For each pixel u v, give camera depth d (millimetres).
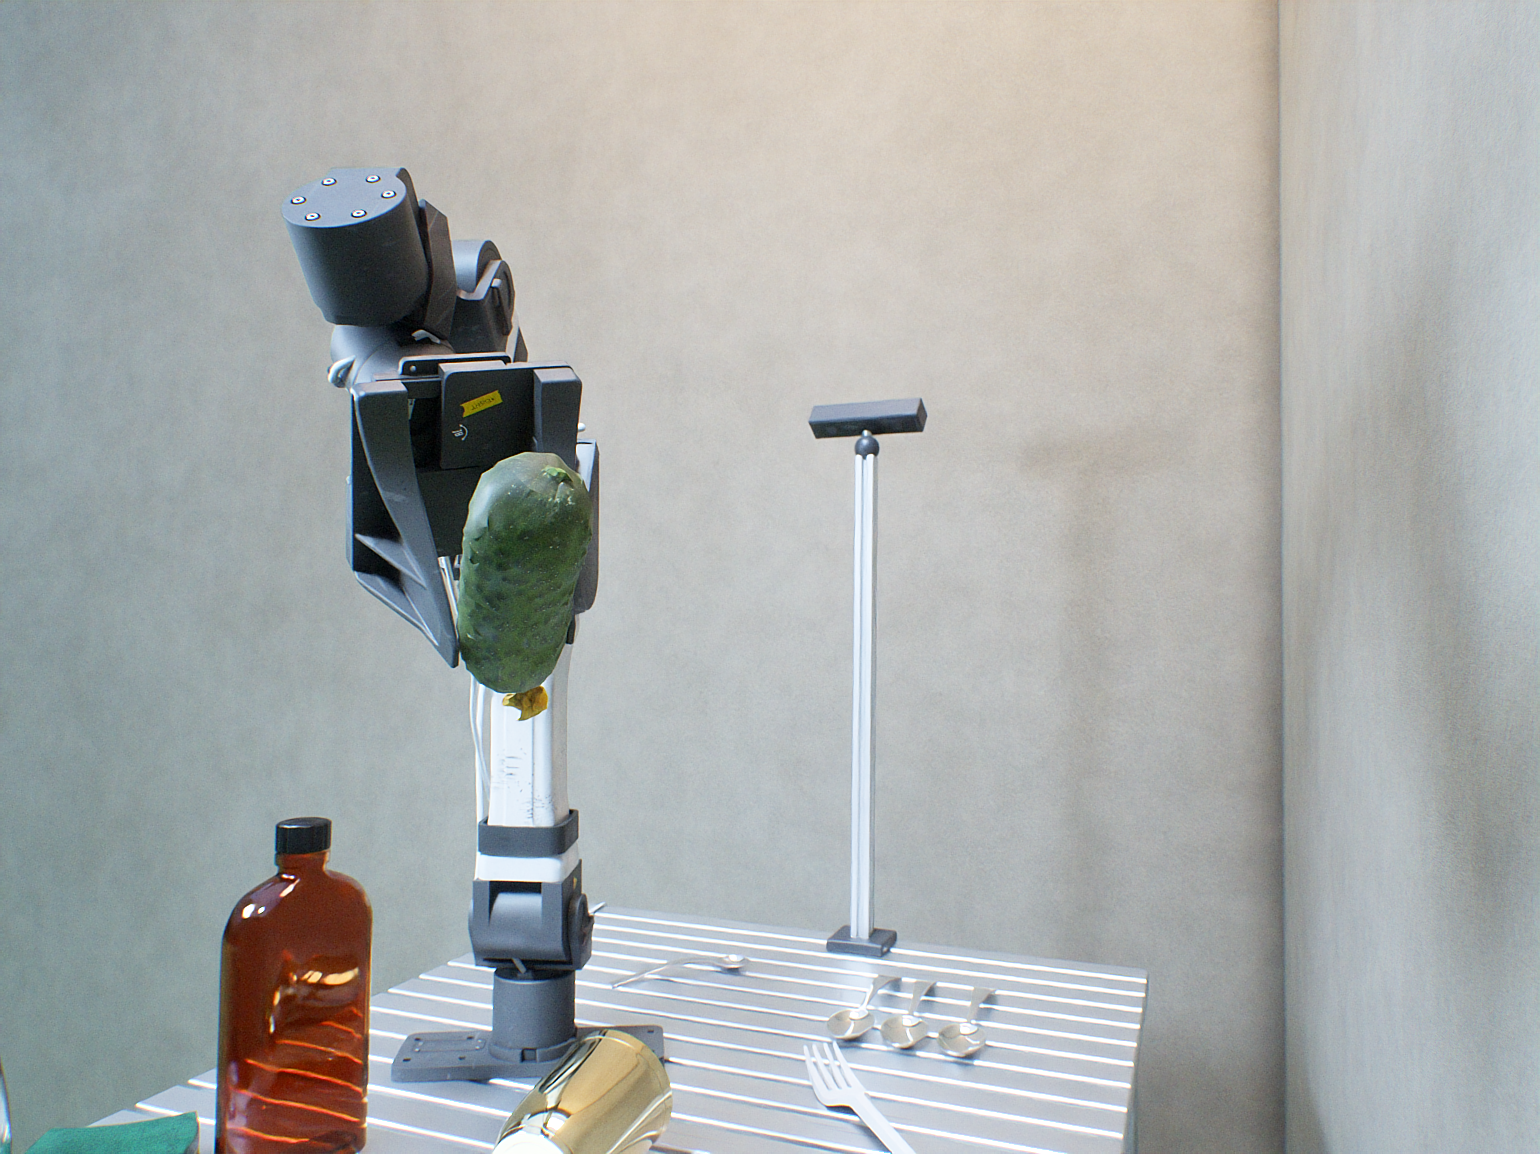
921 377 1465
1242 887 1308
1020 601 1409
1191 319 1357
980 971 1076
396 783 1708
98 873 1900
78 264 1984
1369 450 727
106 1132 665
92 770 1916
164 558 1885
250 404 1838
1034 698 1397
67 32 2020
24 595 1990
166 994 1839
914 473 1462
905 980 1052
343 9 1813
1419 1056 583
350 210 508
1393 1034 651
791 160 1540
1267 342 1327
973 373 1442
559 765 830
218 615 1840
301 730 1772
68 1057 1903
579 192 1650
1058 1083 819
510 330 629
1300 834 1117
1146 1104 1331
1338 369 860
